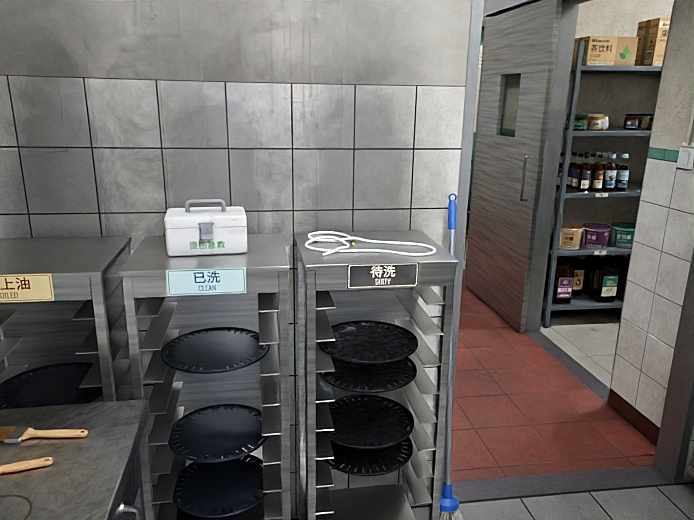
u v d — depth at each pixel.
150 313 1.516
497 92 4.198
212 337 1.822
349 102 1.817
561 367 3.487
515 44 3.898
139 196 1.796
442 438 1.755
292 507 2.204
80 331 1.847
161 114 1.740
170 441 1.771
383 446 1.757
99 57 1.672
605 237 3.991
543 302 4.120
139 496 1.405
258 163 1.825
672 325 2.580
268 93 1.772
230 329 1.893
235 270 1.497
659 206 2.637
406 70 1.818
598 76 4.092
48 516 1.015
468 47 1.829
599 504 2.328
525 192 3.805
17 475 1.121
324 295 1.671
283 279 1.534
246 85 1.755
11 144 1.699
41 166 1.728
